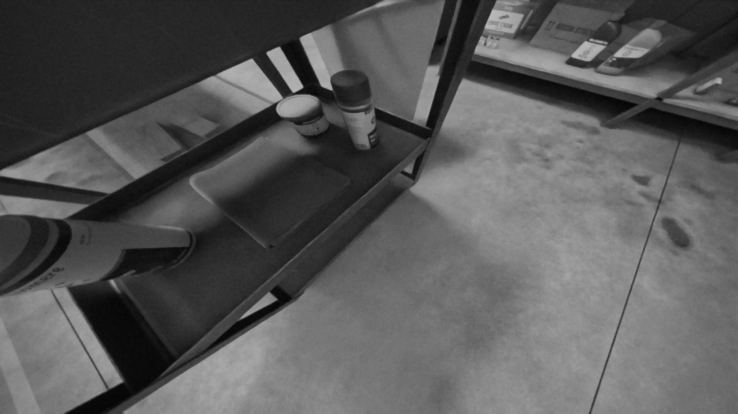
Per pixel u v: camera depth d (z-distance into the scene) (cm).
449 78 27.9
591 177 88.4
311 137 46.1
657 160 91.8
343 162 42.1
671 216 78.3
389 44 52.1
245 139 46.8
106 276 24.5
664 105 84.2
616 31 78.7
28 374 60.4
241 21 6.4
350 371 58.2
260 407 55.1
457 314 64.4
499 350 59.5
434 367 58.0
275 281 29.6
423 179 91.0
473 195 86.0
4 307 70.1
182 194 39.4
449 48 24.2
